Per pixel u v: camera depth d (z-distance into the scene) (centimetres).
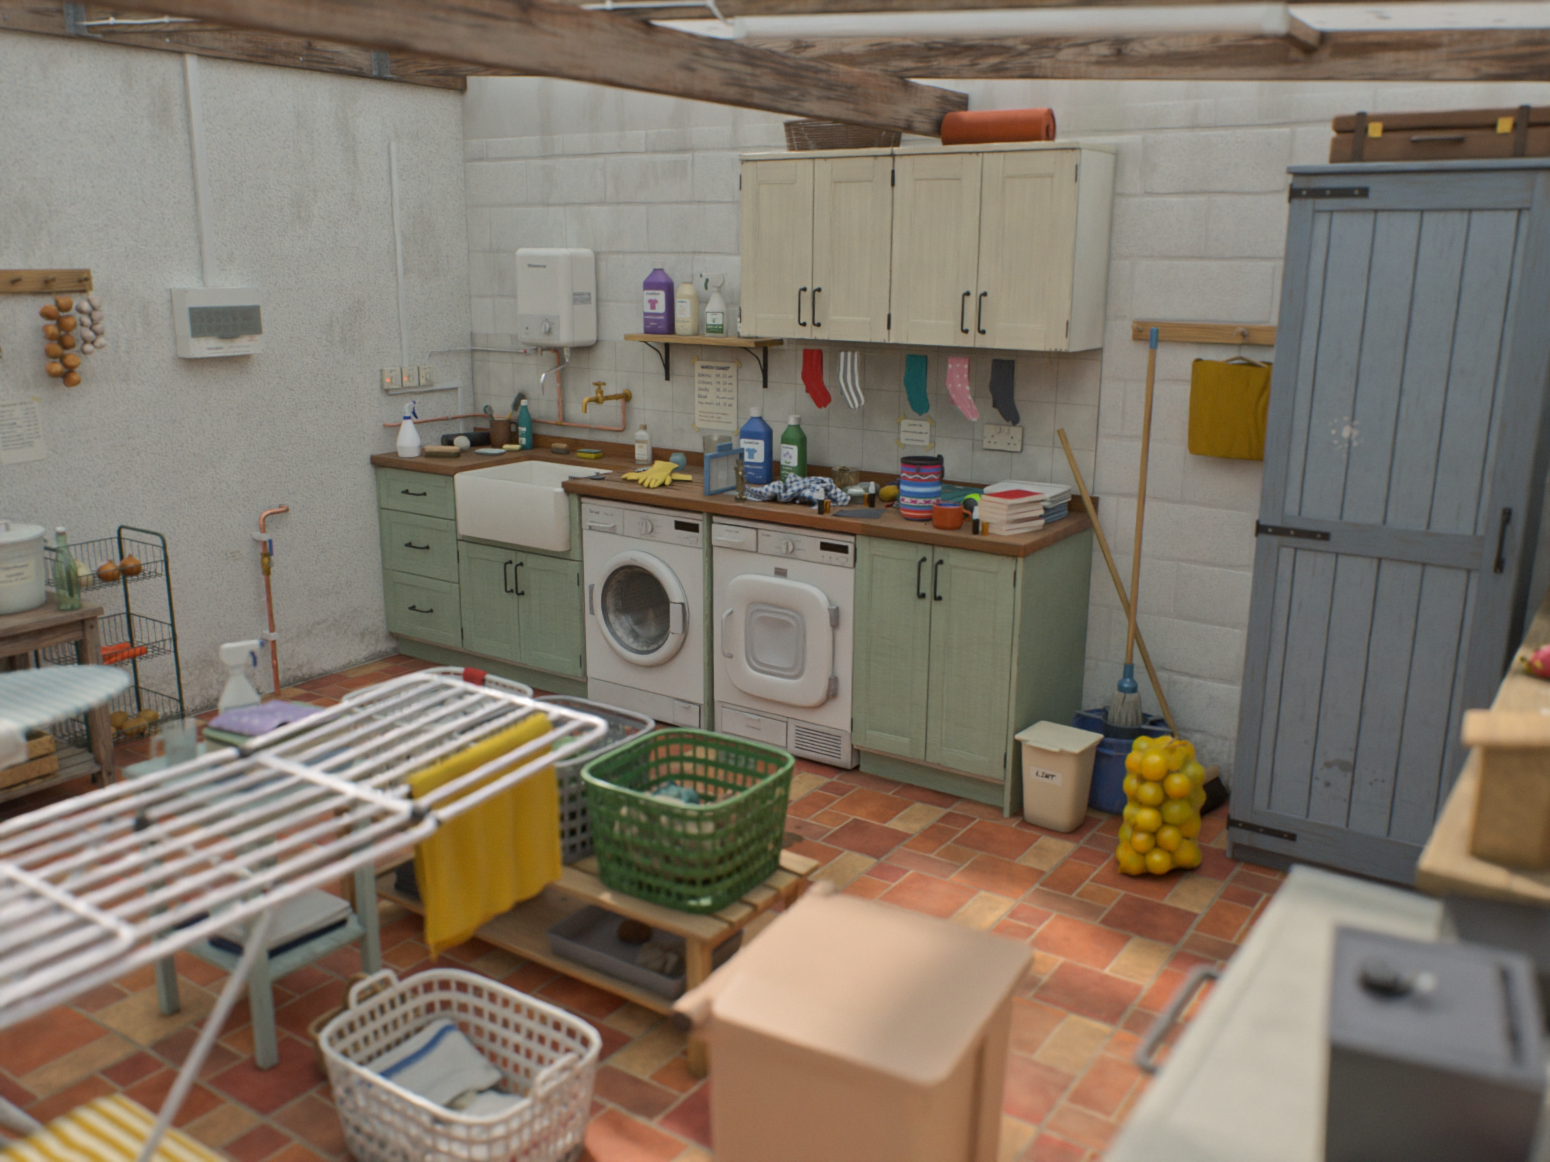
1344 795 375.1
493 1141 241.1
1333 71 342.6
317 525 550.0
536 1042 277.0
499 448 588.0
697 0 300.5
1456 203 330.0
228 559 517.2
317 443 544.2
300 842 206.3
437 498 552.1
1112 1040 307.0
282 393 527.2
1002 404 435.1
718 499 471.8
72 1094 284.5
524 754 236.9
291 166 515.9
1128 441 441.9
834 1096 190.3
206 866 389.6
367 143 543.4
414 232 569.7
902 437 487.7
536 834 249.8
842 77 383.1
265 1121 276.6
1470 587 346.3
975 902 371.6
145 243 472.0
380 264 557.4
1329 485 360.9
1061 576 435.2
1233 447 413.3
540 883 252.4
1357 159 348.6
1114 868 392.8
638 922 326.8
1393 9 304.1
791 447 494.4
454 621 560.6
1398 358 345.0
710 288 524.8
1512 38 319.4
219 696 523.2
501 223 580.8
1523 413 330.9
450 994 287.8
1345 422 355.5
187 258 485.9
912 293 440.6
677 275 532.7
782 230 464.1
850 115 389.5
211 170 488.7
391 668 574.2
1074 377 446.5
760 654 469.4
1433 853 203.6
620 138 535.1
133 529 466.9
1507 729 199.7
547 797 251.9
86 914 178.6
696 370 534.9
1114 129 423.9
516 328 588.2
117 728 468.7
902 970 207.0
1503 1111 128.9
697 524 477.6
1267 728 383.7
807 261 460.2
